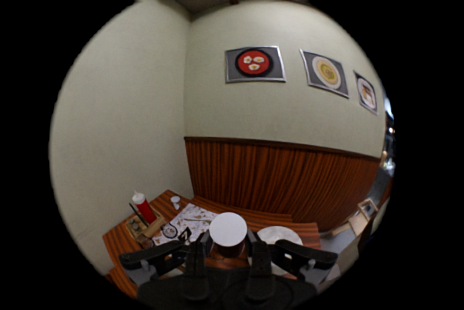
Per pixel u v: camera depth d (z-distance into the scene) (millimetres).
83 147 142
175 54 547
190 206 558
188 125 862
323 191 508
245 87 585
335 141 403
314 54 252
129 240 210
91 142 192
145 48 286
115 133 335
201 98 736
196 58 628
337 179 426
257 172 719
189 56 641
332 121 382
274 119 578
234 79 589
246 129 675
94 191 187
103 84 169
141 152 521
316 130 466
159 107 601
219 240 73
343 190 392
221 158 808
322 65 263
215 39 499
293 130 543
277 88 502
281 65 419
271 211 762
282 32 272
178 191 874
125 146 408
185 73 716
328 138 430
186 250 52
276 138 608
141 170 523
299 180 594
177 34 430
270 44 378
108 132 290
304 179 573
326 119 405
